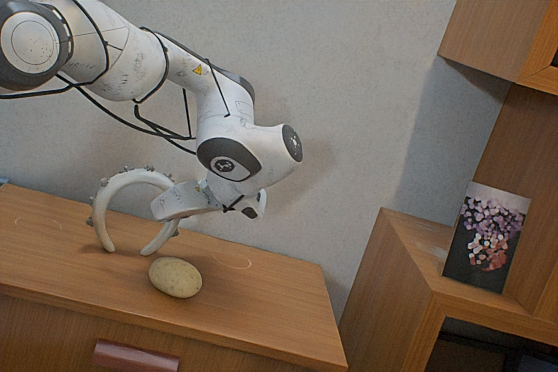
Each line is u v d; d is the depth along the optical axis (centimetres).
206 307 117.7
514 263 122.9
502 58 108.8
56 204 141.5
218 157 107.0
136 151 147.2
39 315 108.9
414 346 113.5
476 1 128.0
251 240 154.1
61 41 79.6
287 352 111.8
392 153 149.6
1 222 126.1
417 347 113.6
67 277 113.5
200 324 111.5
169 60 101.2
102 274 118.0
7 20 75.1
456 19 136.3
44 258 117.6
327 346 117.5
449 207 153.7
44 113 144.1
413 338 113.1
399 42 142.8
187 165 148.5
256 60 142.7
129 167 148.2
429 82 145.5
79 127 145.2
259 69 143.2
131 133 146.0
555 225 113.4
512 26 108.6
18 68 76.2
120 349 109.5
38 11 77.6
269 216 152.7
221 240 149.4
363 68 144.0
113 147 146.8
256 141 108.3
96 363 108.4
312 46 142.3
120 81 92.2
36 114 144.1
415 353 113.9
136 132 146.0
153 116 145.2
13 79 76.7
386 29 142.0
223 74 112.4
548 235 114.6
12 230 124.3
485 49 116.9
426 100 146.6
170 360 110.5
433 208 153.6
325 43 142.2
